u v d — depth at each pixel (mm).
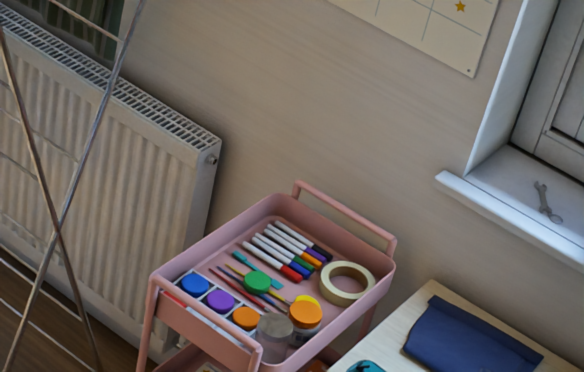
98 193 2704
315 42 2299
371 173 2343
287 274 2264
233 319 2127
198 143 2481
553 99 2250
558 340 2228
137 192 2625
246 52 2415
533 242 2127
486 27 2056
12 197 2915
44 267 2298
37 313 3033
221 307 2141
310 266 2285
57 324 3017
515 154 2315
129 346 3008
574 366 2200
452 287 2332
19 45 2669
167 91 2595
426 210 2297
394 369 2105
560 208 2200
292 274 2260
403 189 2311
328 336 2125
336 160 2384
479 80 2113
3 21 2723
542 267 2186
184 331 2084
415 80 2195
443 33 2113
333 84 2313
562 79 2220
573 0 2144
